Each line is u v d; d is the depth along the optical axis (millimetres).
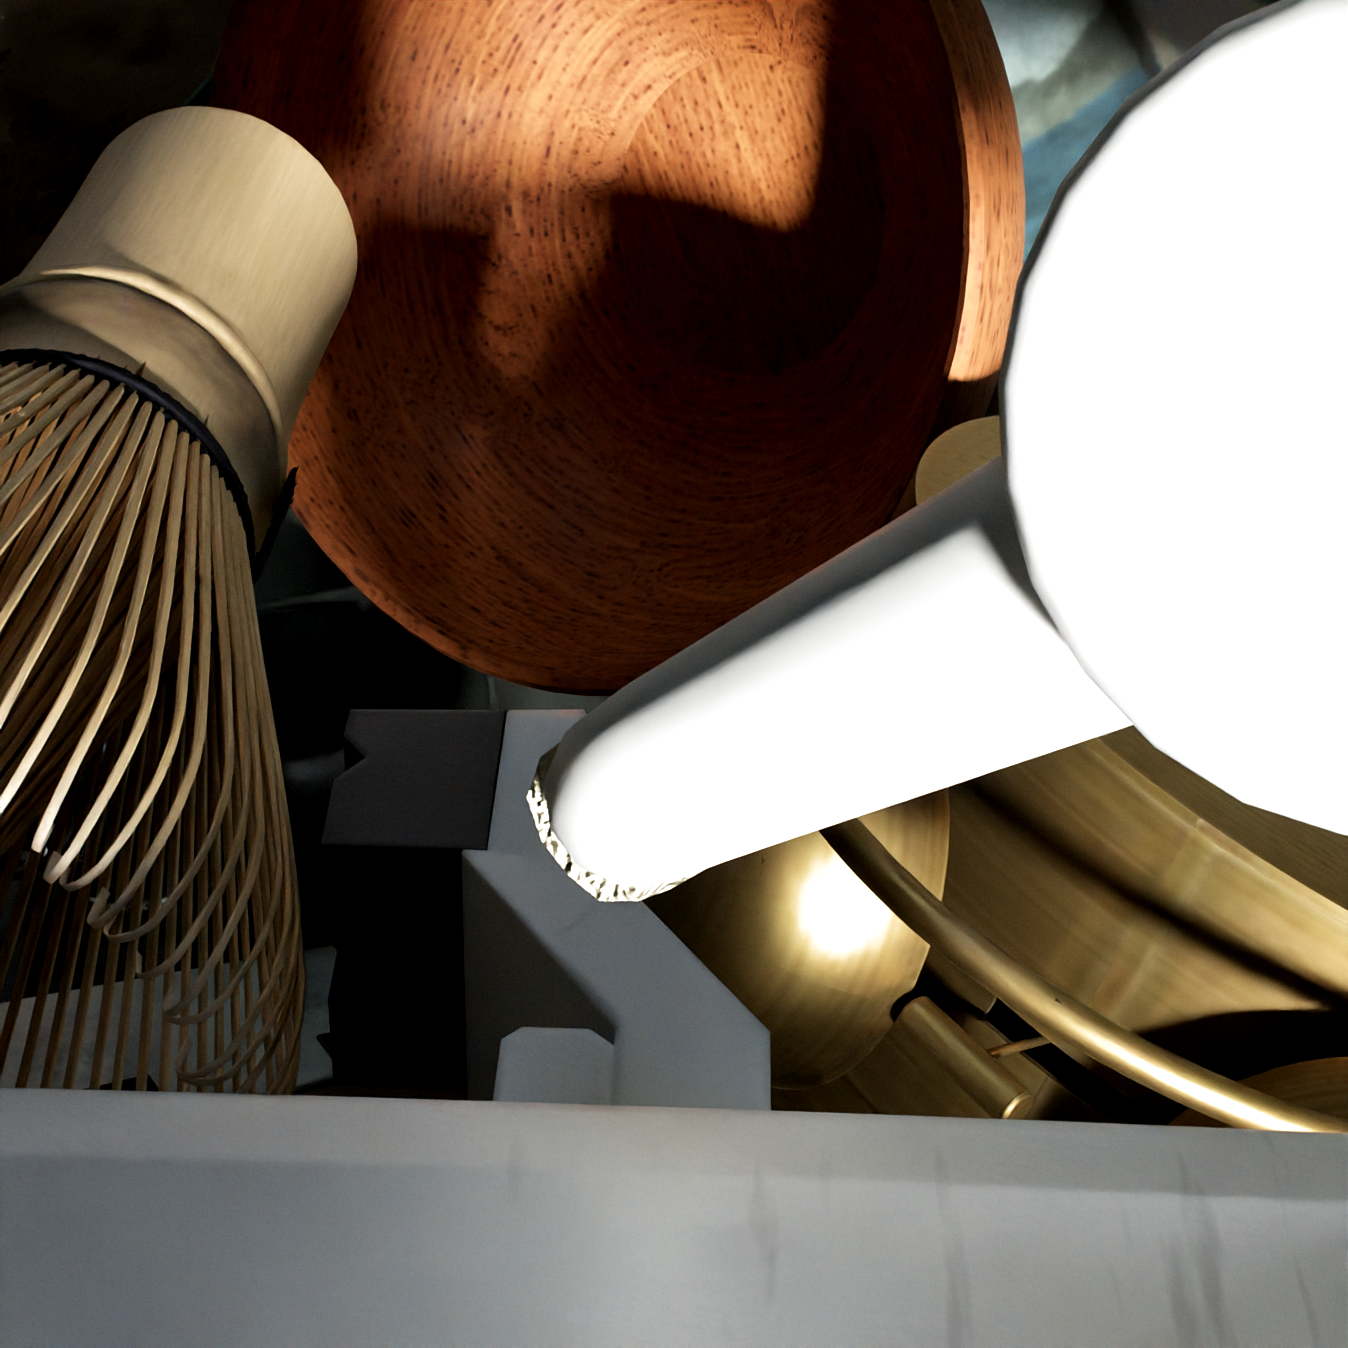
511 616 393
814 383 399
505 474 411
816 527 385
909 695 106
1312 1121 222
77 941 201
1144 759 261
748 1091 144
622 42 405
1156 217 91
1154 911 259
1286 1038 256
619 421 413
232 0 1274
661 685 115
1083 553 94
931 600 104
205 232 226
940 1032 260
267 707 183
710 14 398
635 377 414
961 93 332
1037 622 101
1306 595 91
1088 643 95
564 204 415
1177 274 92
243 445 213
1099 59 387
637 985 151
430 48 406
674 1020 148
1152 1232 125
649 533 403
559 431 414
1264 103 89
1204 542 93
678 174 408
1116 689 95
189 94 1335
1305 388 90
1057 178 393
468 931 165
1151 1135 131
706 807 114
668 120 408
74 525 194
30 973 532
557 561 403
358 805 167
